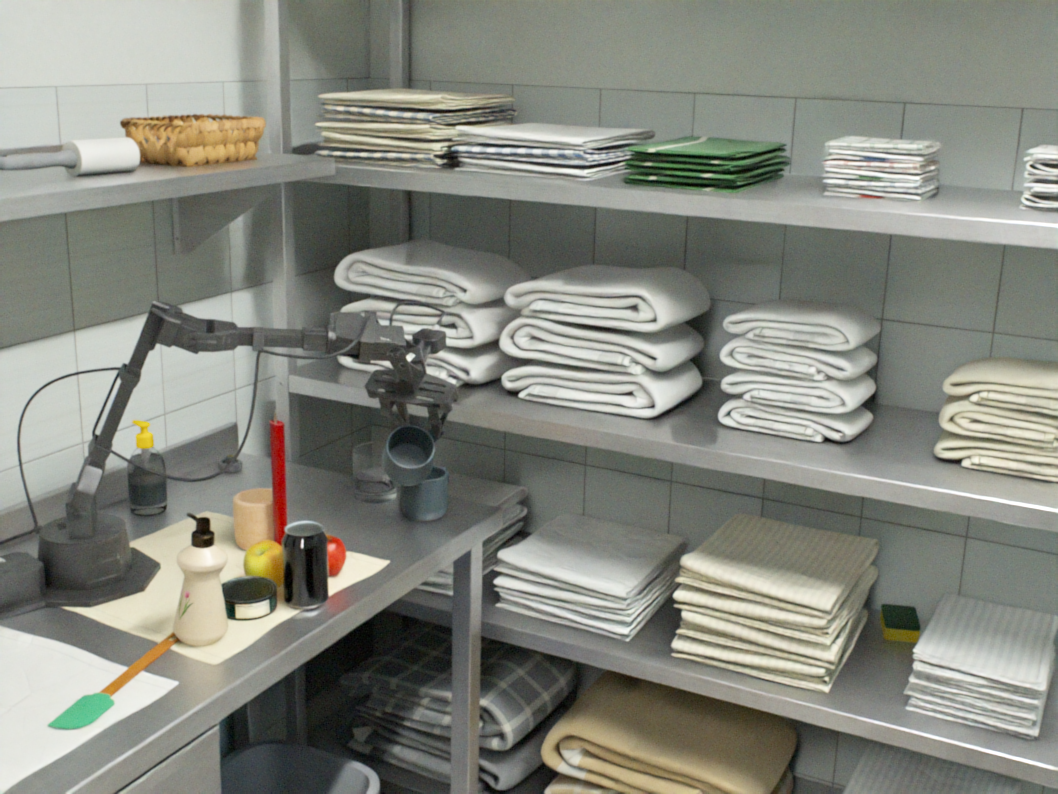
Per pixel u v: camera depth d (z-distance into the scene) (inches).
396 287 95.16
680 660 88.75
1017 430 78.04
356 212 109.65
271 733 109.84
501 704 98.94
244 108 94.56
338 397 95.41
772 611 84.93
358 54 107.00
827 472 78.93
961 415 79.43
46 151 77.89
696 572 87.29
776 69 92.42
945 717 81.95
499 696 99.59
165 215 88.76
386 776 102.82
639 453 84.71
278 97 91.33
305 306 105.06
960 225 71.80
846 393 82.76
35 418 80.96
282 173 82.24
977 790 91.61
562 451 108.09
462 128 87.89
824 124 91.45
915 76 88.10
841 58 90.12
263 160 84.23
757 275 96.43
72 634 68.32
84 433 84.95
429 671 104.43
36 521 74.39
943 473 78.80
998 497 74.84
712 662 87.90
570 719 96.65
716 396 94.55
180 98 88.37
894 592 97.34
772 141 93.48
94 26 80.92
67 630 68.75
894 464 80.25
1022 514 74.00
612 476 106.41
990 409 78.61
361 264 96.92
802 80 91.74
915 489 76.60
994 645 84.09
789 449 82.65
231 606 70.09
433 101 89.08
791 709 83.97
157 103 86.47
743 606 85.88
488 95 96.58
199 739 61.89
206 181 75.87
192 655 66.32
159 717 60.34
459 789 93.37
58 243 80.52
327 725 110.14
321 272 106.36
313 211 104.10
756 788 91.39
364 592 74.42
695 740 95.18
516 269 98.85
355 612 72.97
